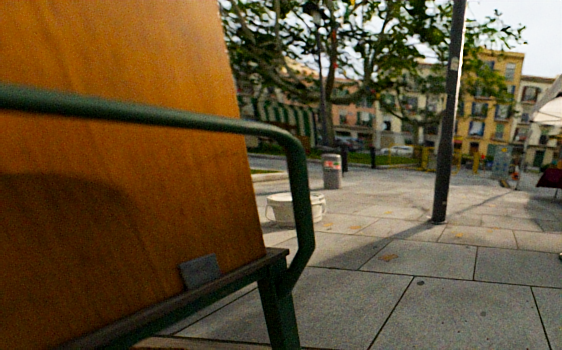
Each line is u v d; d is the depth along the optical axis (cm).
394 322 70.7
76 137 16.2
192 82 21.8
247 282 30.3
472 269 108.7
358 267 100.5
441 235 149.7
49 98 11.9
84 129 16.4
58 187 15.8
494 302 85.4
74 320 17.3
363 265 102.6
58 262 16.3
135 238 19.8
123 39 17.5
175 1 19.8
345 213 177.0
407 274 98.7
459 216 200.5
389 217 177.6
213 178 24.7
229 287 28.1
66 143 15.8
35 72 14.4
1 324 14.6
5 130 13.8
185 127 17.6
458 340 66.2
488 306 82.7
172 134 21.0
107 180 17.8
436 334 67.6
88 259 17.5
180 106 21.2
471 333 69.3
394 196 258.0
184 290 23.8
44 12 14.4
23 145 14.4
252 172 280.0
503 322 75.4
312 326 66.1
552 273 112.5
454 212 212.7
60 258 16.3
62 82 15.3
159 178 20.6
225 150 25.4
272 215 156.3
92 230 17.5
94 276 17.9
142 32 18.3
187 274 23.6
